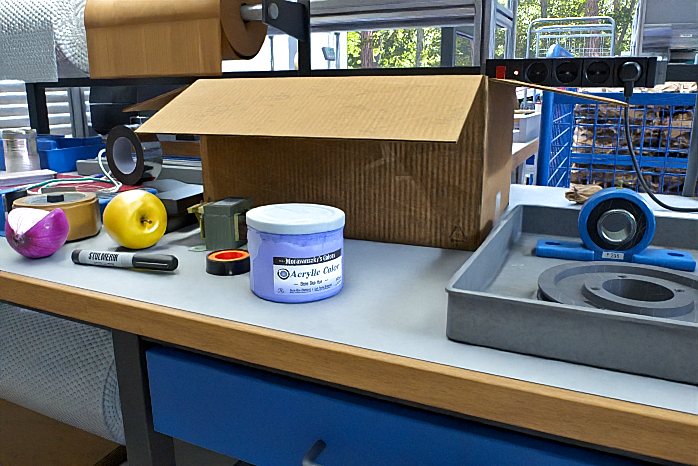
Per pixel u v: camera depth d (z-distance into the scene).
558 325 0.403
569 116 1.871
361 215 0.733
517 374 0.392
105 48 1.214
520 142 1.554
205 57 1.104
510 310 0.416
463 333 0.437
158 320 0.511
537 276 0.584
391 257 0.667
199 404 0.577
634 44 4.829
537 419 0.373
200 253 0.687
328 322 0.482
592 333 0.394
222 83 0.752
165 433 0.612
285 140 0.751
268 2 1.097
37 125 1.684
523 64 1.020
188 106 0.709
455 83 0.629
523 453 0.431
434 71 1.137
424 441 0.468
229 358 0.558
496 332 0.425
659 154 3.301
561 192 1.079
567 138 1.889
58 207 0.720
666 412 0.342
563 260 0.638
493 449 0.442
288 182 0.764
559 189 1.111
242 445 0.563
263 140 0.764
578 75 0.984
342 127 0.590
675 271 0.517
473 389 0.389
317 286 0.525
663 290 0.479
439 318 0.489
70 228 0.732
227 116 0.663
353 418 0.495
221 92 0.727
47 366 1.070
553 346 0.408
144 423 0.632
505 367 0.402
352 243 0.729
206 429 0.581
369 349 0.433
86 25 1.223
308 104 0.651
